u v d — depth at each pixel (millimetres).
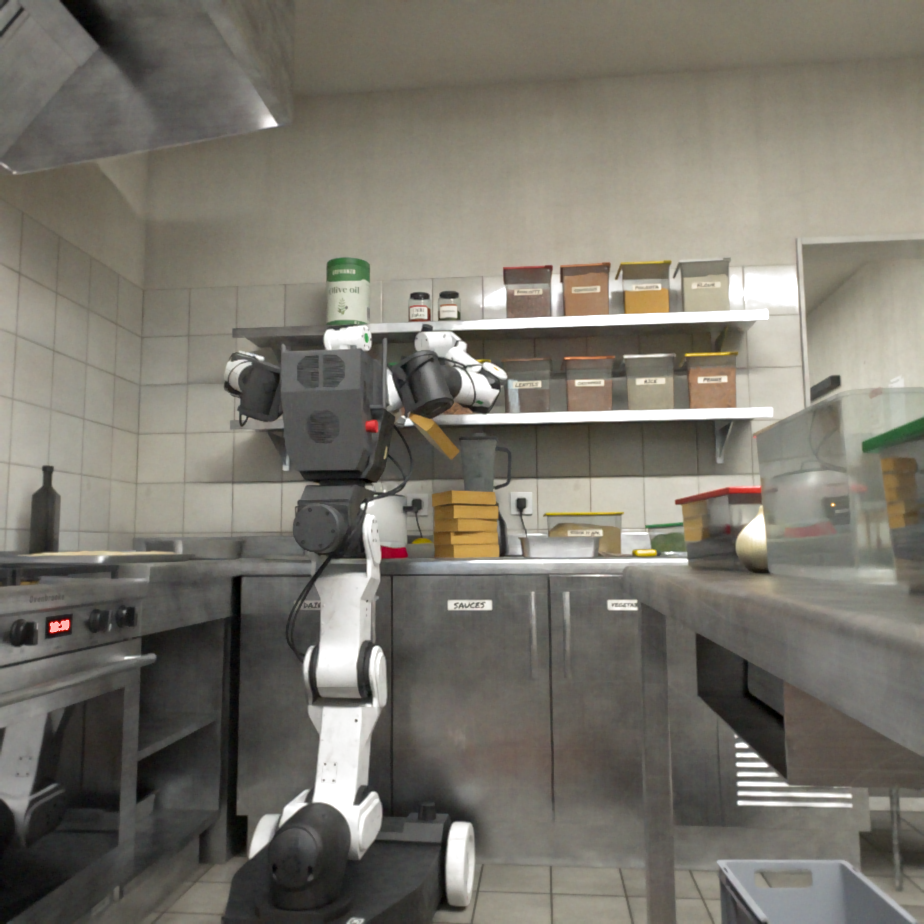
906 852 2528
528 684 2404
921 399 4770
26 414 2624
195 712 2470
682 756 2339
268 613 2506
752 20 2965
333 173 3388
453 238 3305
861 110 3196
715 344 3119
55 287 2794
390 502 2851
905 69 3196
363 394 1991
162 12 2351
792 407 3097
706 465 3106
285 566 2510
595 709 2378
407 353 3272
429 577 2468
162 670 2495
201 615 2264
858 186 3164
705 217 3211
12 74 2215
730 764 2332
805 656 420
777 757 894
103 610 1728
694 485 3102
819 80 3226
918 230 3123
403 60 3192
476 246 3292
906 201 3139
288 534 3239
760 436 3097
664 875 1270
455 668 2431
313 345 3296
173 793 2450
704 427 3122
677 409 2841
